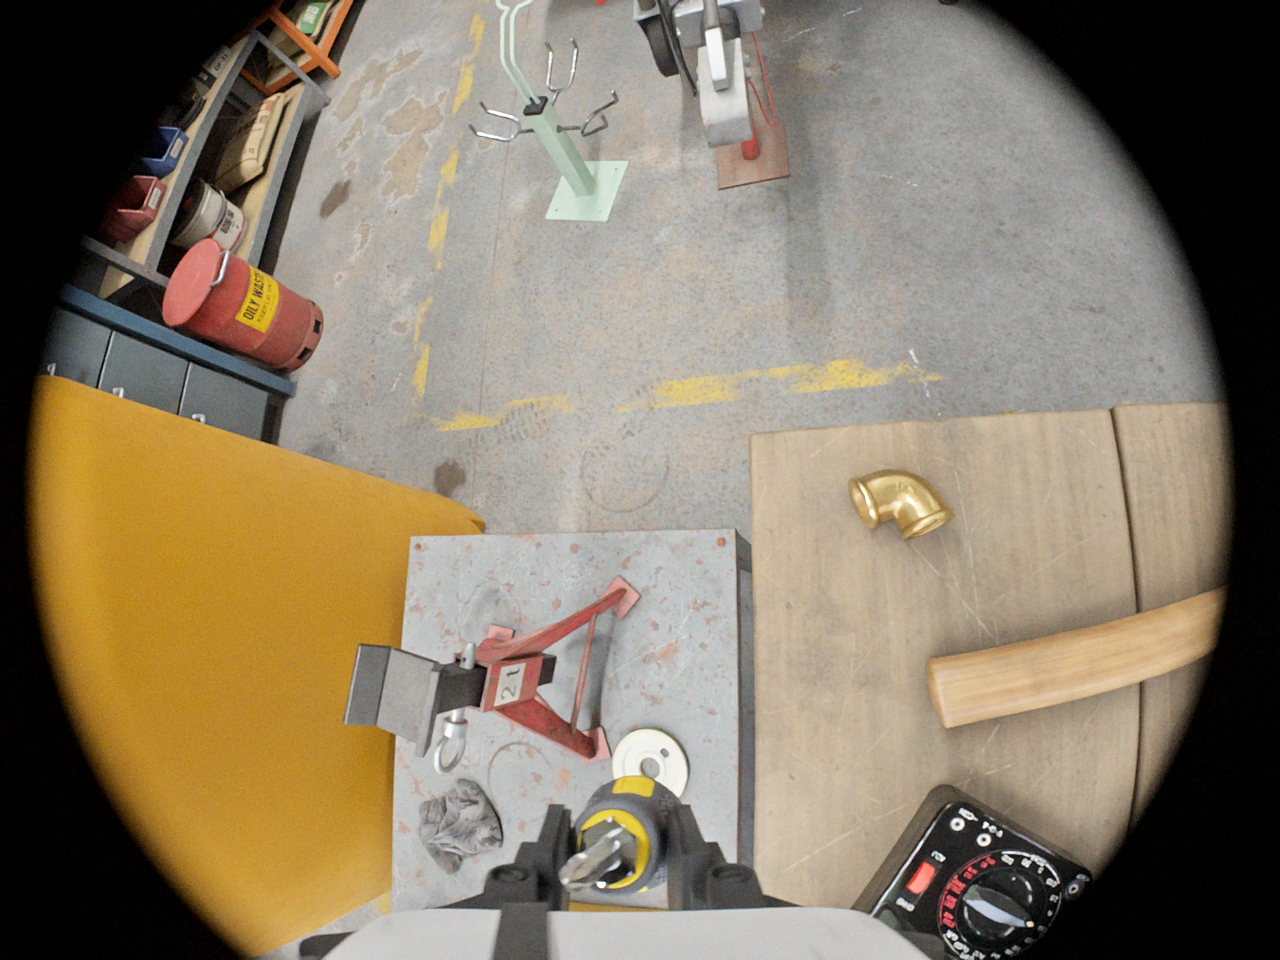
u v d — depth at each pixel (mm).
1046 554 253
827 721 274
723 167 1288
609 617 620
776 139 1253
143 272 1386
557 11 1666
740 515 1111
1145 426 246
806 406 1109
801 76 1276
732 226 1254
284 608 628
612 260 1352
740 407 1158
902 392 1047
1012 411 967
